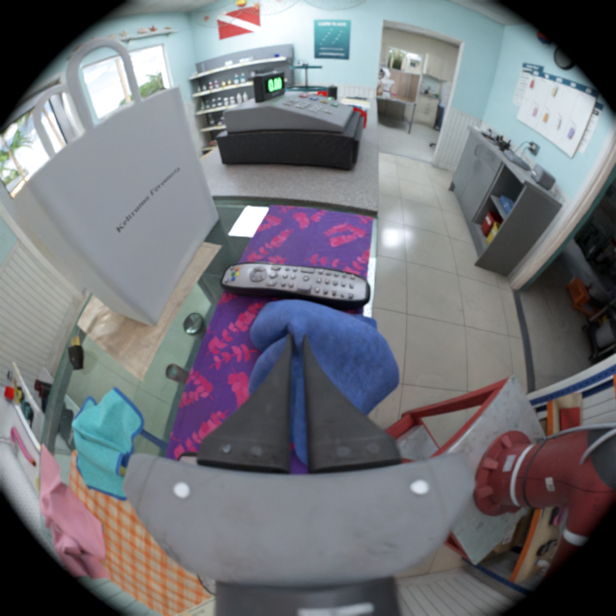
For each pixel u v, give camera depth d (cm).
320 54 152.9
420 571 56.1
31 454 26.4
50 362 108.9
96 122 91.7
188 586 10.6
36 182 6.8
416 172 240.2
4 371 51.5
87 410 21.7
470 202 169.3
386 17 87.1
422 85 305.5
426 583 45.1
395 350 127.9
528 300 145.1
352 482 6.1
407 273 155.9
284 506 5.2
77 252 15.1
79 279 23.0
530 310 140.0
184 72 152.3
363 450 8.0
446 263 161.8
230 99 205.1
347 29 114.4
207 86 193.6
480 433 34.2
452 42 167.8
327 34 124.9
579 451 10.0
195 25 96.0
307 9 91.8
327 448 8.1
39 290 94.4
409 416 96.4
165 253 30.5
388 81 256.3
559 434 17.1
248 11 90.1
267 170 54.1
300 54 155.4
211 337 30.6
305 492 5.7
